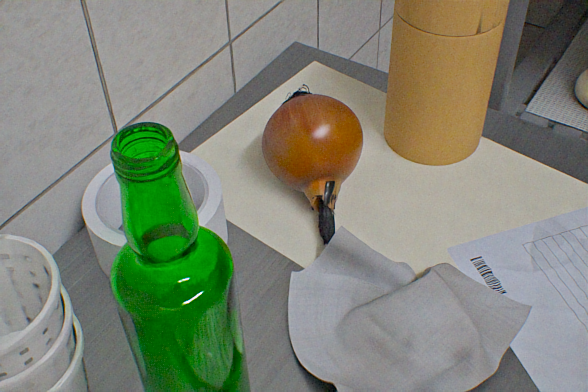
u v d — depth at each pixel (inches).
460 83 21.73
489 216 22.46
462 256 21.35
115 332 19.86
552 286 20.50
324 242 21.61
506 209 22.65
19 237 15.56
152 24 22.13
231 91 27.38
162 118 24.37
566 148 24.55
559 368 18.68
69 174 21.55
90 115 21.34
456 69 21.35
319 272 20.92
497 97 43.52
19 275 16.26
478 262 21.17
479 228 22.12
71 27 19.41
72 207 22.22
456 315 18.44
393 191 23.33
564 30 50.60
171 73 23.85
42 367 14.65
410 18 20.89
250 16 26.53
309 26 30.62
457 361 18.02
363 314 19.08
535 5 57.19
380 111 26.18
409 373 18.37
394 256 21.45
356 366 18.84
